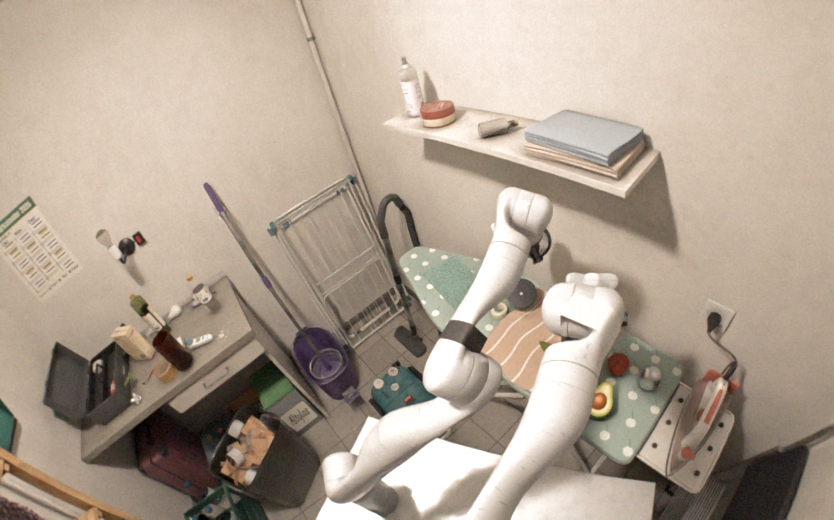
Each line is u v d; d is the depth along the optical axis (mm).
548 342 1039
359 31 1220
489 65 889
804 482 482
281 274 1951
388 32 1106
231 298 1557
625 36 571
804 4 278
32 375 958
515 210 614
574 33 652
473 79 966
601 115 728
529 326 1100
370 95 1444
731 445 864
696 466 658
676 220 716
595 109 731
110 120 1085
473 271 1342
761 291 601
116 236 1272
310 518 1497
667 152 648
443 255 1448
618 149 606
